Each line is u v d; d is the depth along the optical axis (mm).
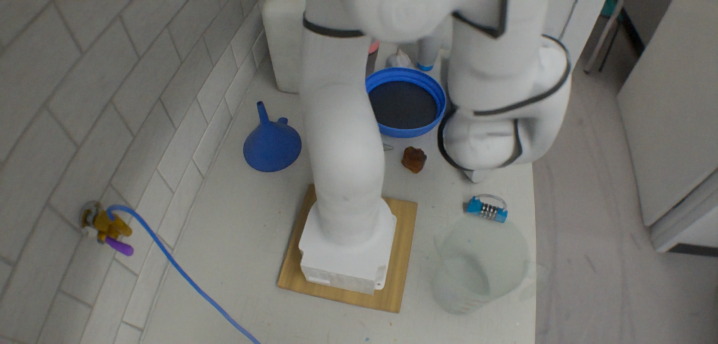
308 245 534
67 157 359
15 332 288
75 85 354
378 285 575
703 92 1241
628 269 1484
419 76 825
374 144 388
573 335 1341
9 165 280
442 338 539
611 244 1561
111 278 457
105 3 370
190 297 575
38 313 323
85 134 384
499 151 403
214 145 728
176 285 586
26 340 302
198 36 594
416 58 890
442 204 670
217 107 716
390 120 775
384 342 539
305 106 427
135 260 512
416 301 574
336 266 517
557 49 322
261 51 874
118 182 458
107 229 390
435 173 707
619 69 2274
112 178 446
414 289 585
